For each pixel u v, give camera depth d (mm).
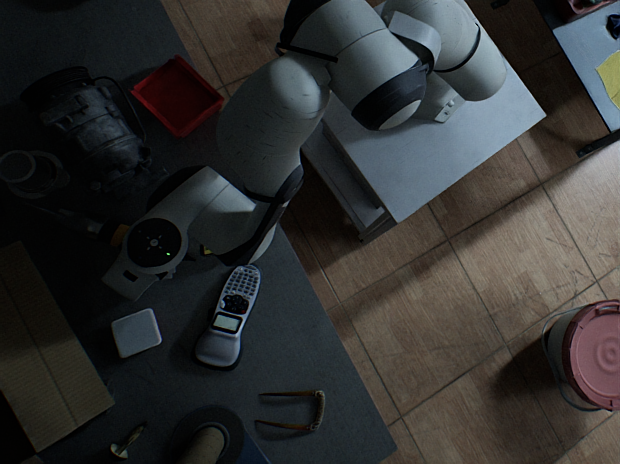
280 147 840
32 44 1222
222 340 1152
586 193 2407
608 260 2366
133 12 1289
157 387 1145
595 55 2287
